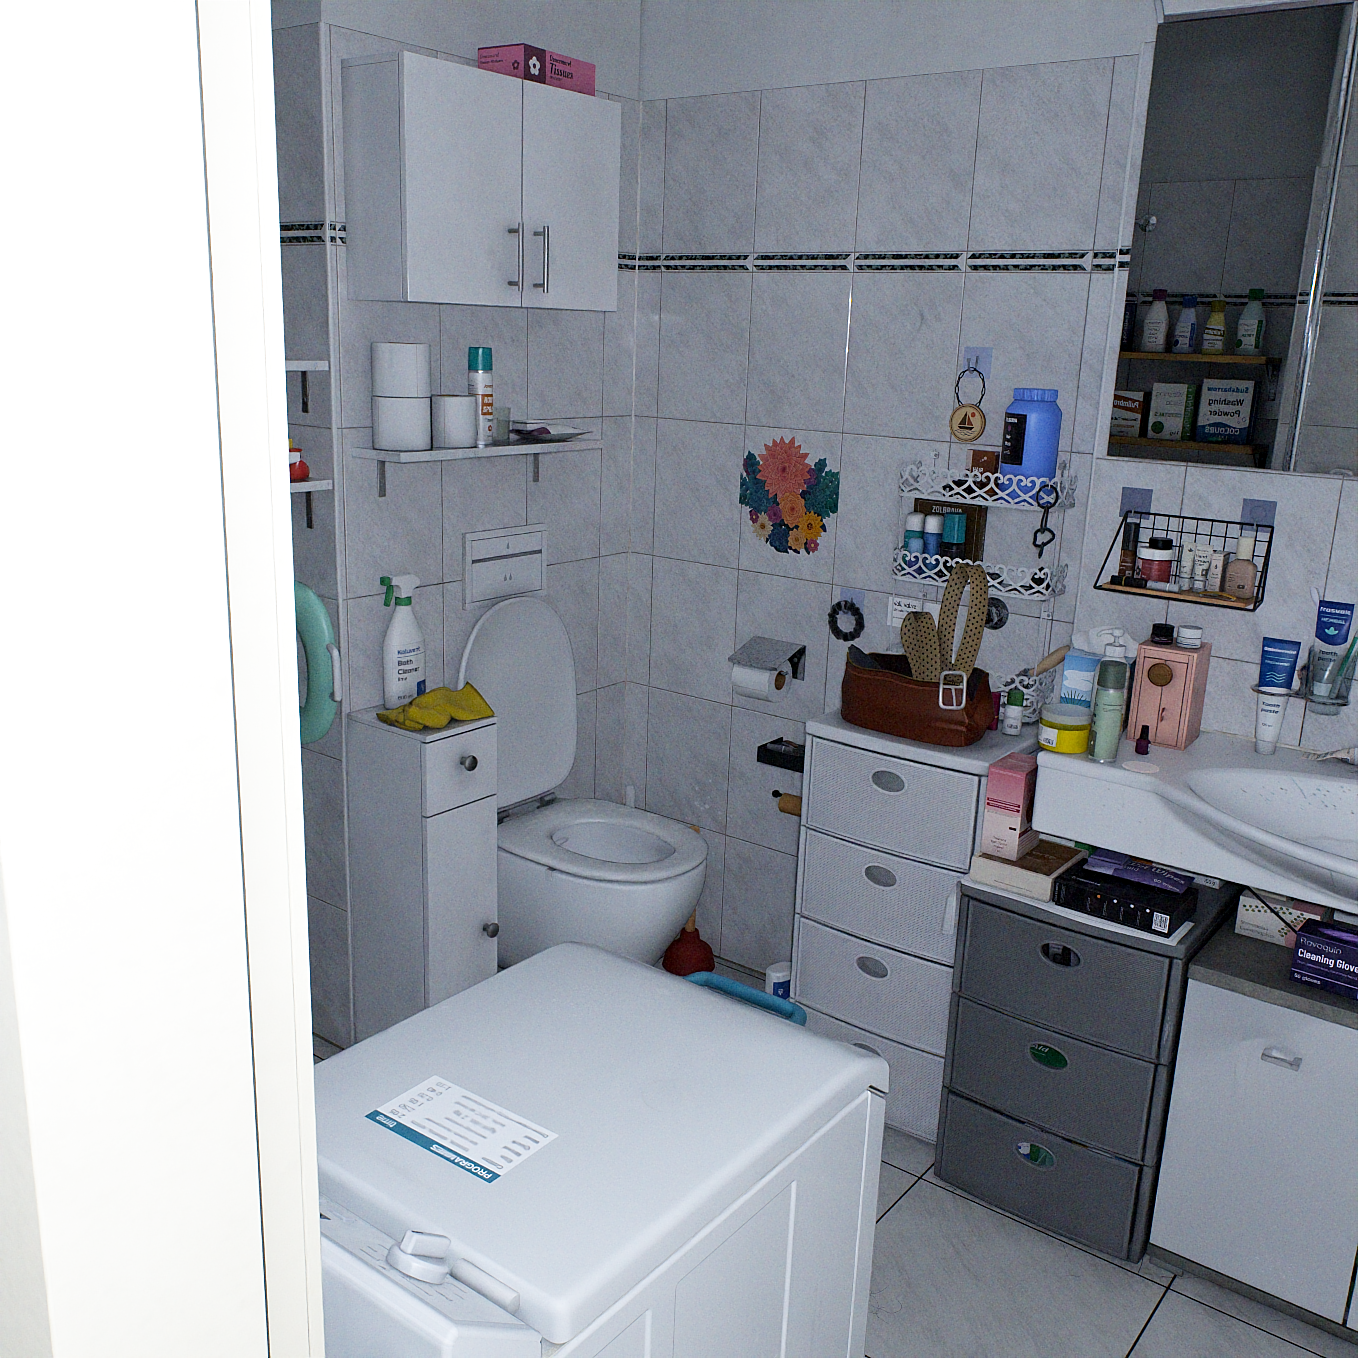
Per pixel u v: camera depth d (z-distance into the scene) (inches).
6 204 16.77
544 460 116.08
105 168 17.69
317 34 90.87
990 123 98.80
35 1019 19.17
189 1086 21.56
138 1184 21.12
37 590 18.02
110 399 18.34
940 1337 81.80
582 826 118.53
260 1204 23.35
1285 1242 82.97
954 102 100.17
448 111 92.23
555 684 119.62
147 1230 21.43
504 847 110.43
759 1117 46.27
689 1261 42.25
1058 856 90.73
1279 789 84.90
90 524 18.45
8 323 17.06
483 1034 50.86
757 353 114.91
